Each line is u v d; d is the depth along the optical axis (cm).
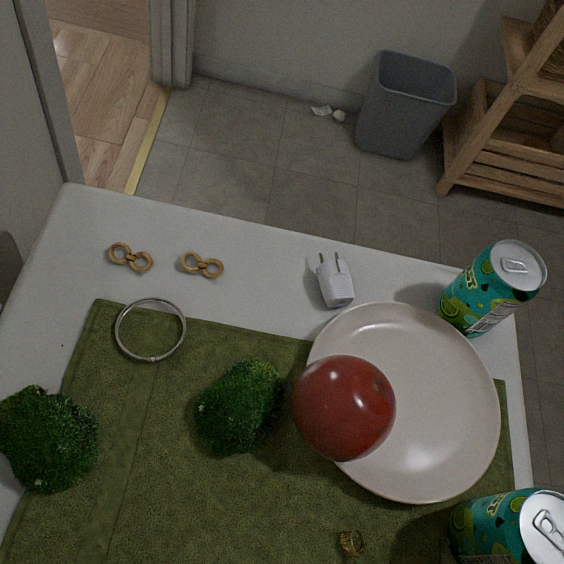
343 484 47.1
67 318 50.4
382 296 58.5
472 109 173.4
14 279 75.9
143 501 43.4
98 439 45.1
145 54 194.0
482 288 50.4
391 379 52.3
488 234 181.3
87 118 173.4
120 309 51.4
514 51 151.3
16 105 65.3
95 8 201.6
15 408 42.6
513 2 156.5
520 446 52.6
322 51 179.8
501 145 164.6
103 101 178.5
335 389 41.8
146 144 172.2
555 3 149.2
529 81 141.4
